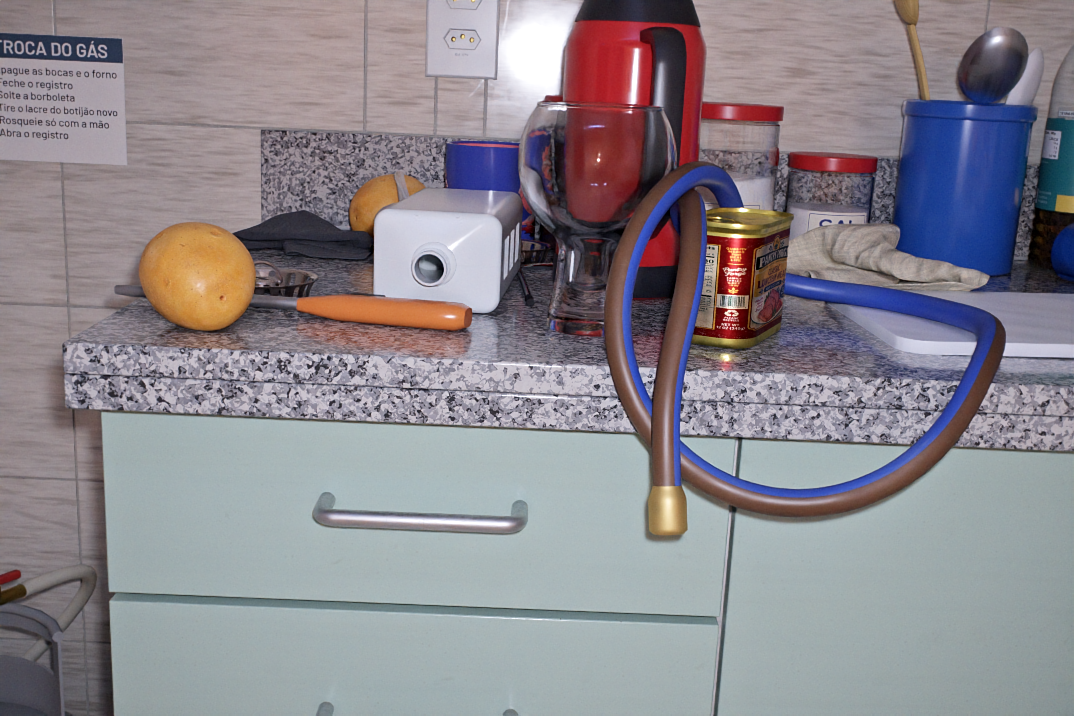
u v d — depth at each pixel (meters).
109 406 0.744
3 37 1.248
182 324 0.774
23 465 1.362
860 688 0.839
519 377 0.741
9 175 1.284
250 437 0.793
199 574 0.817
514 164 1.145
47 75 1.257
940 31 1.252
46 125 1.269
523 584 0.819
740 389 0.743
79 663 1.421
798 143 1.280
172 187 1.288
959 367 0.781
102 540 1.384
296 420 0.791
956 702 0.842
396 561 0.815
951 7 1.247
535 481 0.802
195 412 0.746
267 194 1.268
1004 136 1.128
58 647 1.158
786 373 0.743
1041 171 1.208
